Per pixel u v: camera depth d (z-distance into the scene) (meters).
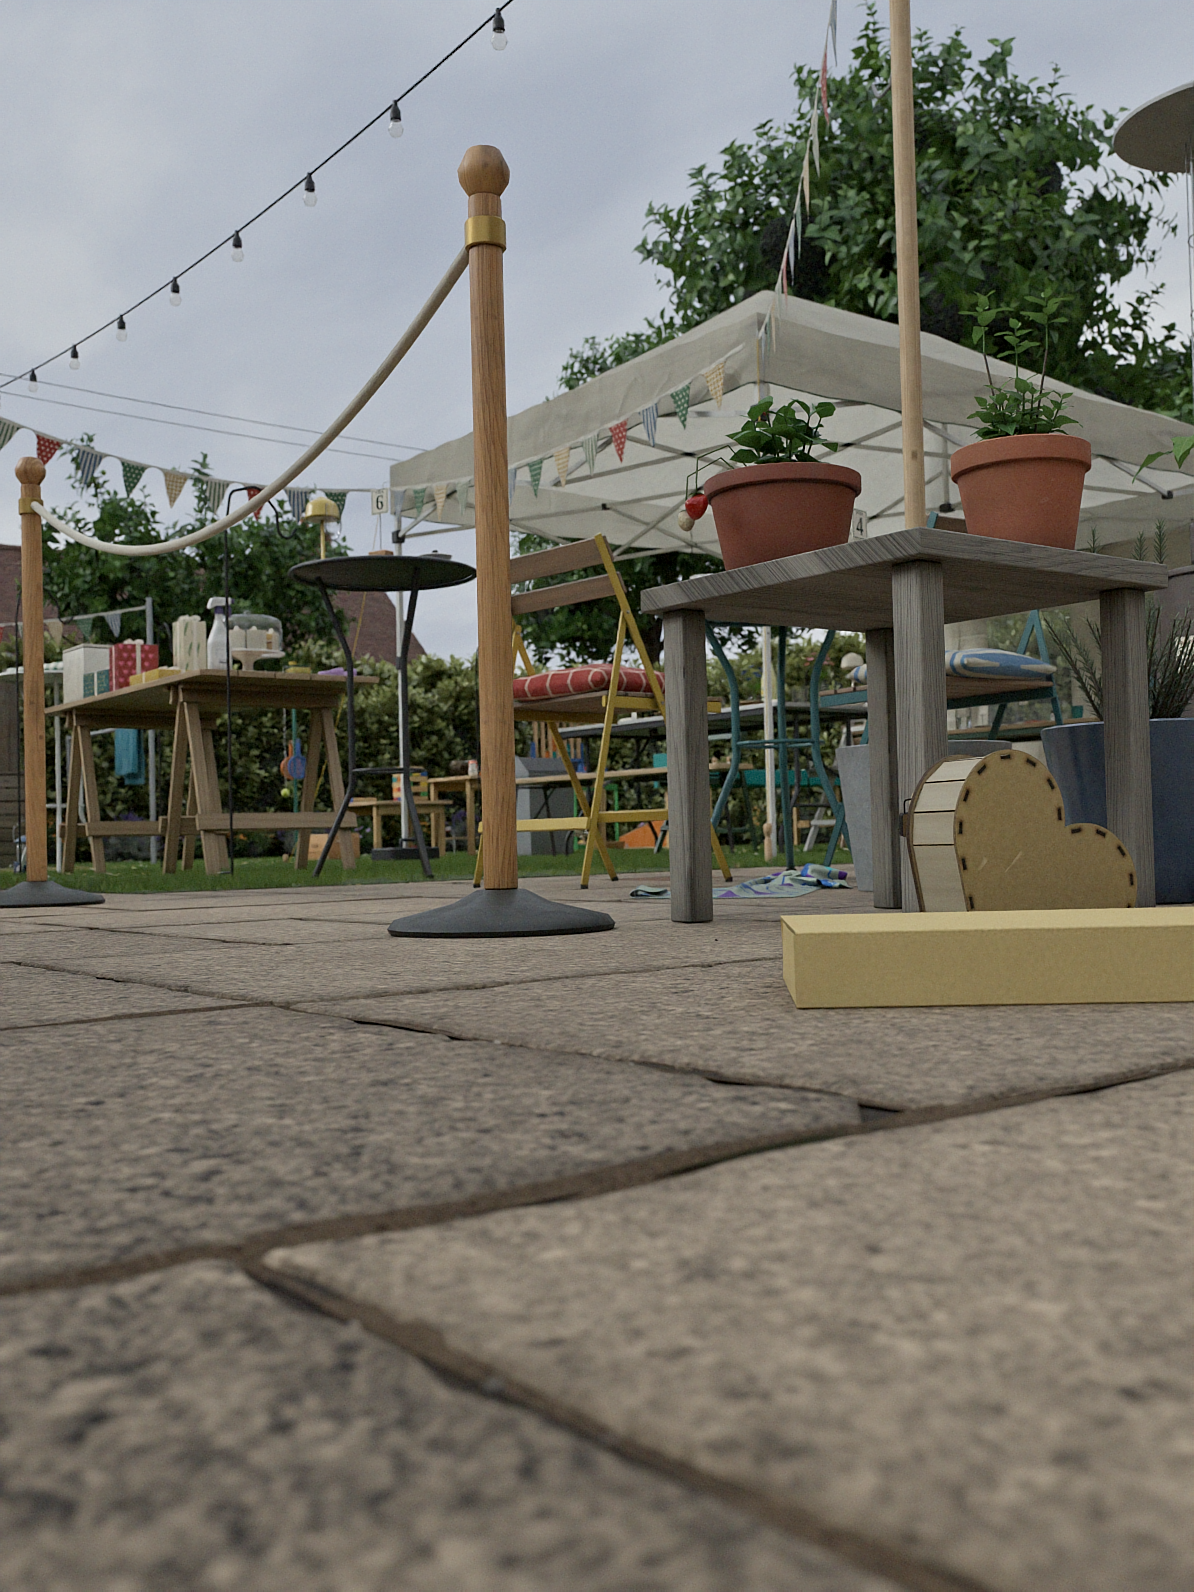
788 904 2.443
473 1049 0.807
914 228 2.945
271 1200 0.472
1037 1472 0.259
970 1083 0.660
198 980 1.281
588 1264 0.396
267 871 5.698
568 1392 0.308
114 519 17.489
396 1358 0.325
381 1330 0.352
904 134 2.947
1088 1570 0.225
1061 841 1.262
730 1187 0.479
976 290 15.715
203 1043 0.863
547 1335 0.339
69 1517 0.251
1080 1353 0.318
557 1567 0.229
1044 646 3.593
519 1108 0.624
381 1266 0.400
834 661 14.564
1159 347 16.705
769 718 6.375
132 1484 0.263
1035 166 15.995
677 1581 0.224
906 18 2.955
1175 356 16.320
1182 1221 0.422
